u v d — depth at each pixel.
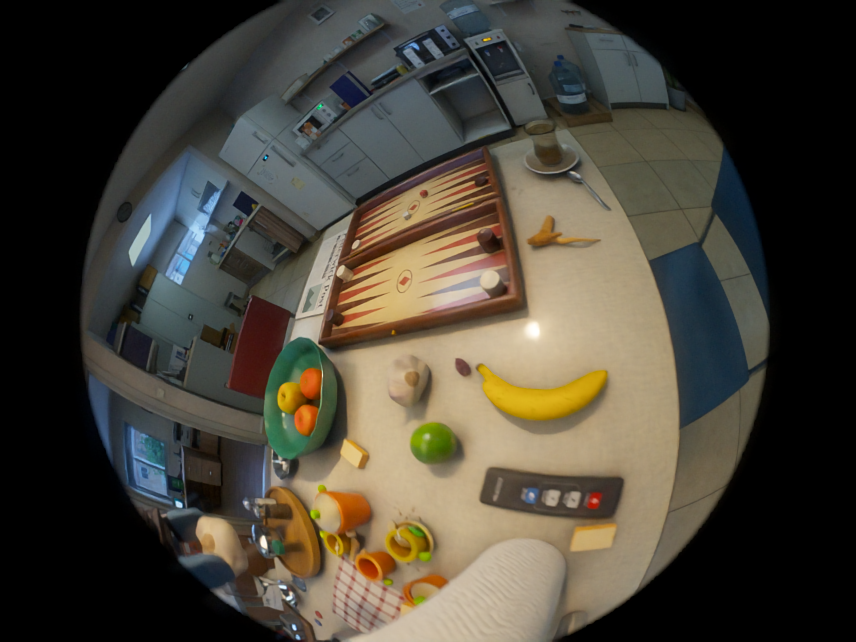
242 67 1.000
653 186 0.840
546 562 0.133
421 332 0.398
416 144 1.795
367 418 0.388
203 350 1.628
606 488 0.162
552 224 0.332
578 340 0.262
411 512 0.280
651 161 0.865
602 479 0.171
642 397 0.190
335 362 0.488
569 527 0.171
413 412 0.348
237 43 0.512
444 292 0.393
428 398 0.345
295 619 0.196
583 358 0.251
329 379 0.394
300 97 1.640
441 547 0.233
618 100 1.009
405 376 0.323
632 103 0.977
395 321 0.393
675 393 0.163
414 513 0.277
